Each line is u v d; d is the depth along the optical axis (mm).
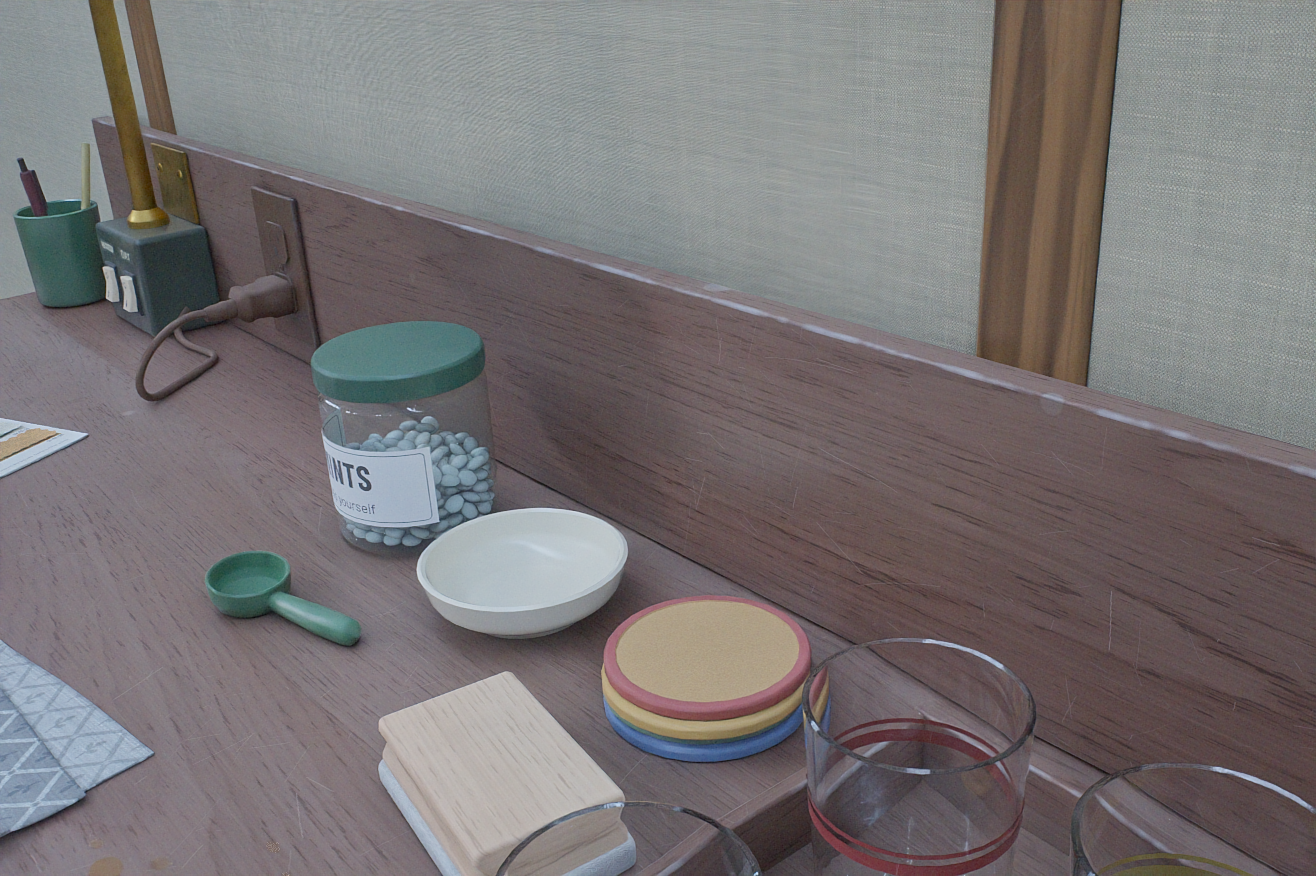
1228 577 431
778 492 600
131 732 558
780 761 517
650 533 693
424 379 652
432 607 642
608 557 647
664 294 621
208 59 1043
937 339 542
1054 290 483
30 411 926
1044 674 507
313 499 765
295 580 675
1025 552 496
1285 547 412
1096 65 443
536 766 471
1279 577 417
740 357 591
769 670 535
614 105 660
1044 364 496
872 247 554
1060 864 448
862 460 550
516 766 472
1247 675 437
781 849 454
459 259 762
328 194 871
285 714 564
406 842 484
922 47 503
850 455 555
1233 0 406
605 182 686
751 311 577
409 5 783
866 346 528
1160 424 437
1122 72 442
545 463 756
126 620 646
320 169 945
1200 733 459
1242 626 433
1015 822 369
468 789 461
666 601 589
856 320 574
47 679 597
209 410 909
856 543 569
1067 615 489
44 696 585
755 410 594
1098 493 462
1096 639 482
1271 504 412
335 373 655
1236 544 425
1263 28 402
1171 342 459
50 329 1106
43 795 516
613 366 672
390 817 498
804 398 566
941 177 515
